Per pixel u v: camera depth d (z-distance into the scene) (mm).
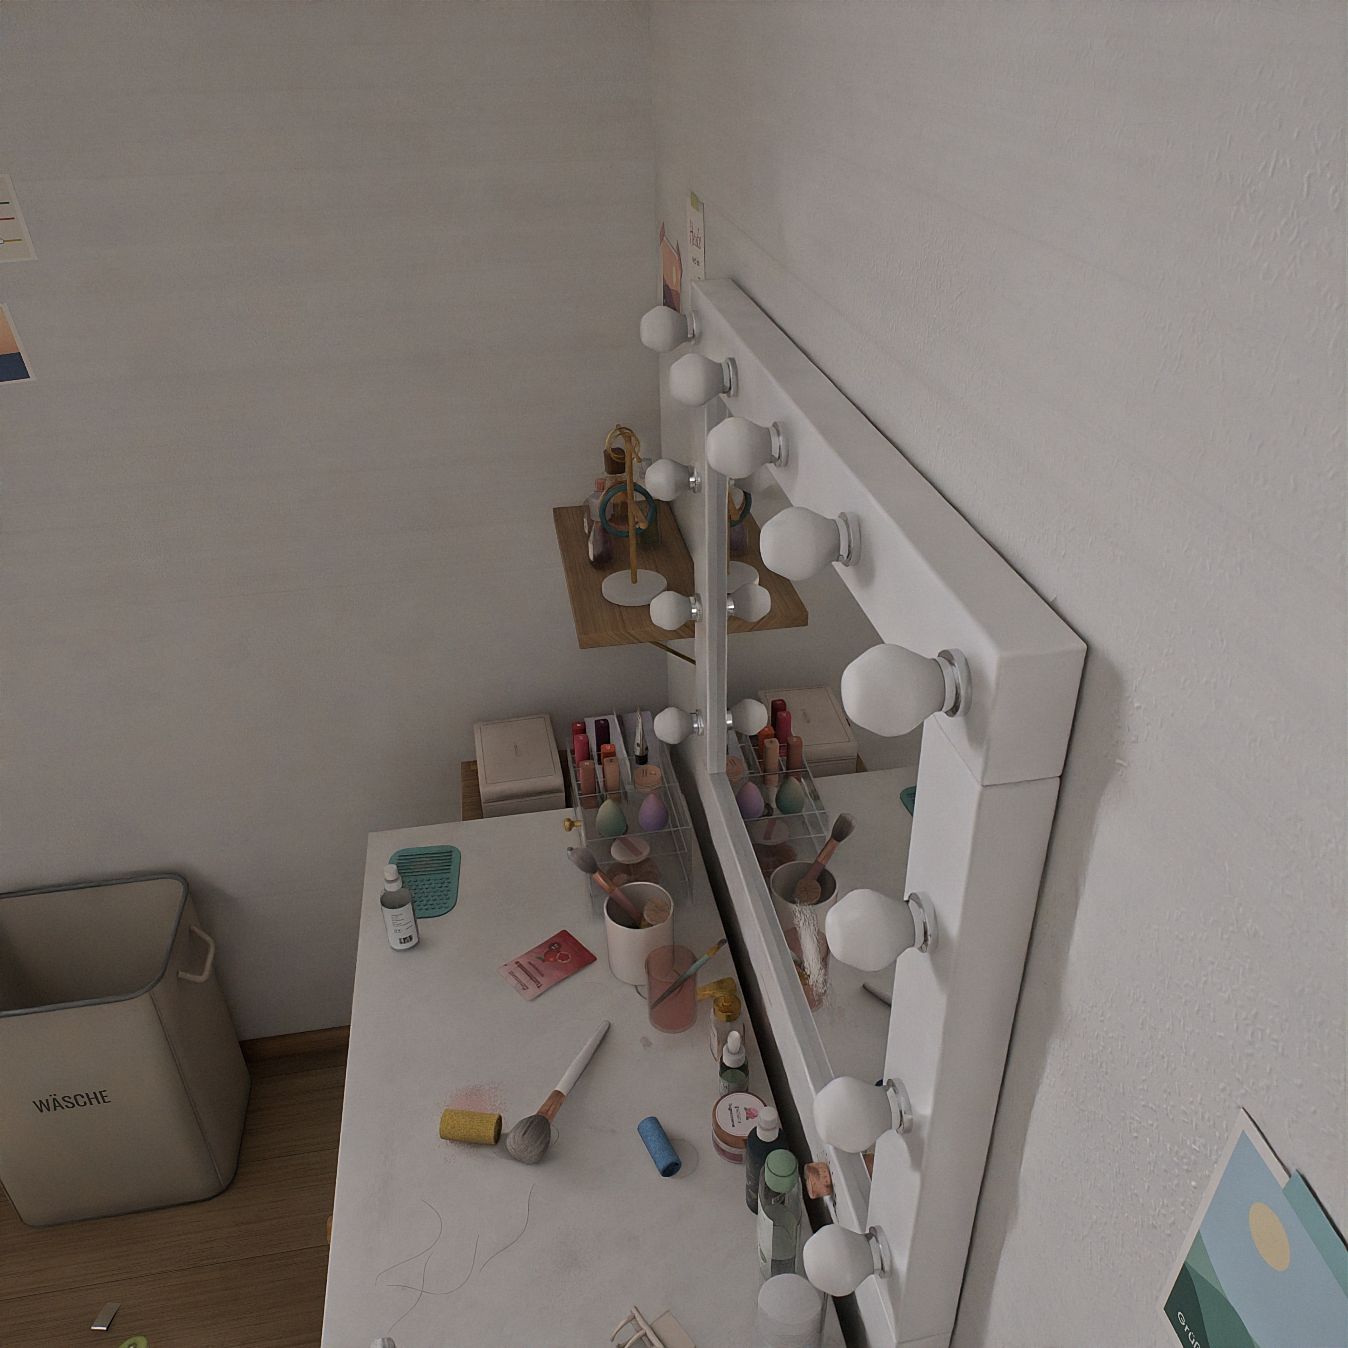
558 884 1602
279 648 1840
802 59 844
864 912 614
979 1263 742
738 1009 1292
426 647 1885
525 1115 1276
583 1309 1088
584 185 1562
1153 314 437
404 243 1560
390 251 1562
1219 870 433
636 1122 1266
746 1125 1206
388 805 2035
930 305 653
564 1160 1226
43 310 1524
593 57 1484
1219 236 394
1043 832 564
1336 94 334
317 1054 2301
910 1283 759
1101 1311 573
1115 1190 544
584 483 1785
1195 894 451
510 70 1475
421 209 1541
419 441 1705
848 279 793
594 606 1464
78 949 2043
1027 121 518
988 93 554
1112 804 508
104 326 1548
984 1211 723
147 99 1422
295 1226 1982
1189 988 462
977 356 598
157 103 1426
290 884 2088
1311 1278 402
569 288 1629
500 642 1905
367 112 1471
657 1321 1054
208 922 2100
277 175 1490
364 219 1535
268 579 1776
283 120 1459
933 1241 738
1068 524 521
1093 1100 557
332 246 1546
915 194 658
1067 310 501
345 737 1947
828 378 864
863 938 610
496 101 1490
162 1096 1875
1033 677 512
